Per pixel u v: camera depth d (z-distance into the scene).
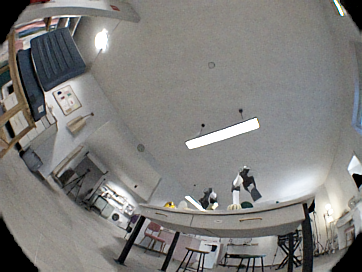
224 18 1.190
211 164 2.967
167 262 0.920
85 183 4.214
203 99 2.075
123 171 5.121
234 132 1.628
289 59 1.184
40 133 0.982
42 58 0.328
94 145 4.746
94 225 1.473
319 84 1.116
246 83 1.678
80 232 0.683
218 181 3.316
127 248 0.716
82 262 0.241
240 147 2.410
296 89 1.383
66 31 0.437
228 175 3.037
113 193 5.440
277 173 2.493
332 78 0.904
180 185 4.054
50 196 0.822
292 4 0.594
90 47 1.961
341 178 1.127
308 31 0.743
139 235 2.118
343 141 1.127
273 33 1.065
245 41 1.309
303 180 2.328
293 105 1.546
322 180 2.055
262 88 1.625
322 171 1.914
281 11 0.777
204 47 1.555
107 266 0.384
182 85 2.036
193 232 0.859
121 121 2.961
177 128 2.624
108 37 1.743
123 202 5.586
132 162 4.217
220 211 0.671
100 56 2.067
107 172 5.410
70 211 1.089
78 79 2.070
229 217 0.611
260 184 2.908
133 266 0.634
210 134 1.773
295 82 1.333
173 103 2.299
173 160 3.324
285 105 1.612
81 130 1.982
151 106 2.491
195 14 1.258
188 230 0.839
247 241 2.515
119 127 2.859
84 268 0.199
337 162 1.383
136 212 6.041
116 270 0.395
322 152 1.682
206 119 2.287
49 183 1.296
